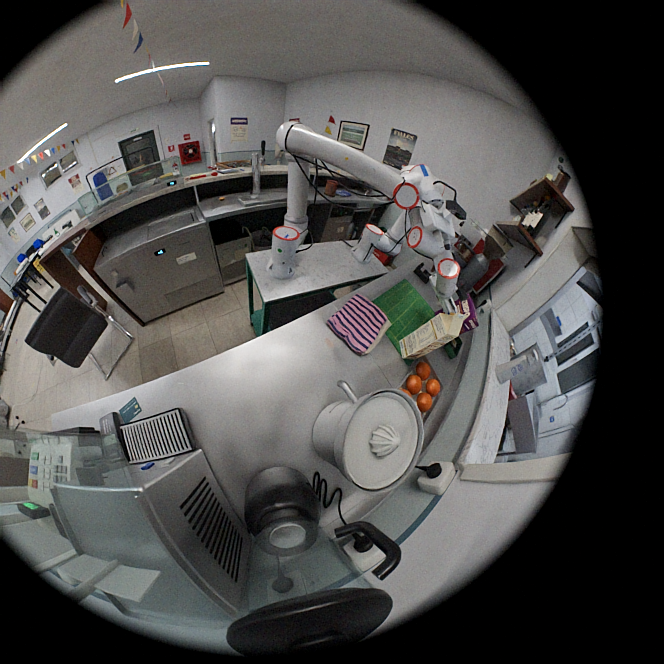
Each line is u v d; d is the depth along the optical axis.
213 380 0.422
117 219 1.030
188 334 1.480
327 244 0.953
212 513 0.155
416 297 0.608
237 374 0.434
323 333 0.507
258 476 0.262
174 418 0.322
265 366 0.448
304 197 0.568
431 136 0.590
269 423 0.361
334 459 0.217
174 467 0.176
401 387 0.386
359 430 0.208
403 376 0.410
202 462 0.265
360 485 0.142
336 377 0.426
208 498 0.184
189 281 1.401
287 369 0.443
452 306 0.337
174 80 0.945
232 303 1.690
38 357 1.073
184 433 0.304
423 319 0.535
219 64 0.754
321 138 0.284
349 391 0.256
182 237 1.047
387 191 0.301
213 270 1.440
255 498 0.186
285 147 0.352
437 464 0.130
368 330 0.488
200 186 1.219
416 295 0.615
